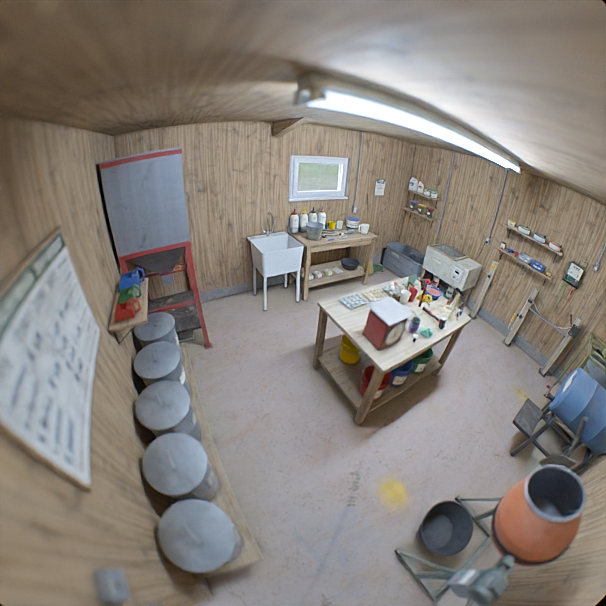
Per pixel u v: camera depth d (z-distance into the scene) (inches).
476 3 5.45
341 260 163.38
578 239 72.94
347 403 91.35
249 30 13.55
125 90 23.86
